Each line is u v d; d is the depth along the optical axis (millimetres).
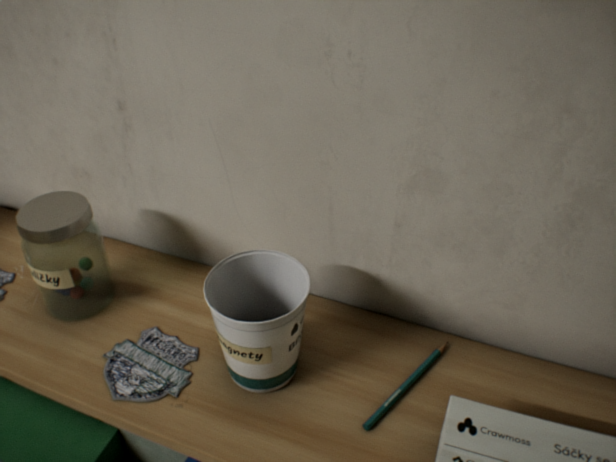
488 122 449
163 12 506
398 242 552
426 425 503
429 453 481
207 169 594
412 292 582
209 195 615
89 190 689
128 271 671
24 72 617
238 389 535
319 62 475
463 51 425
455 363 559
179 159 602
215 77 524
